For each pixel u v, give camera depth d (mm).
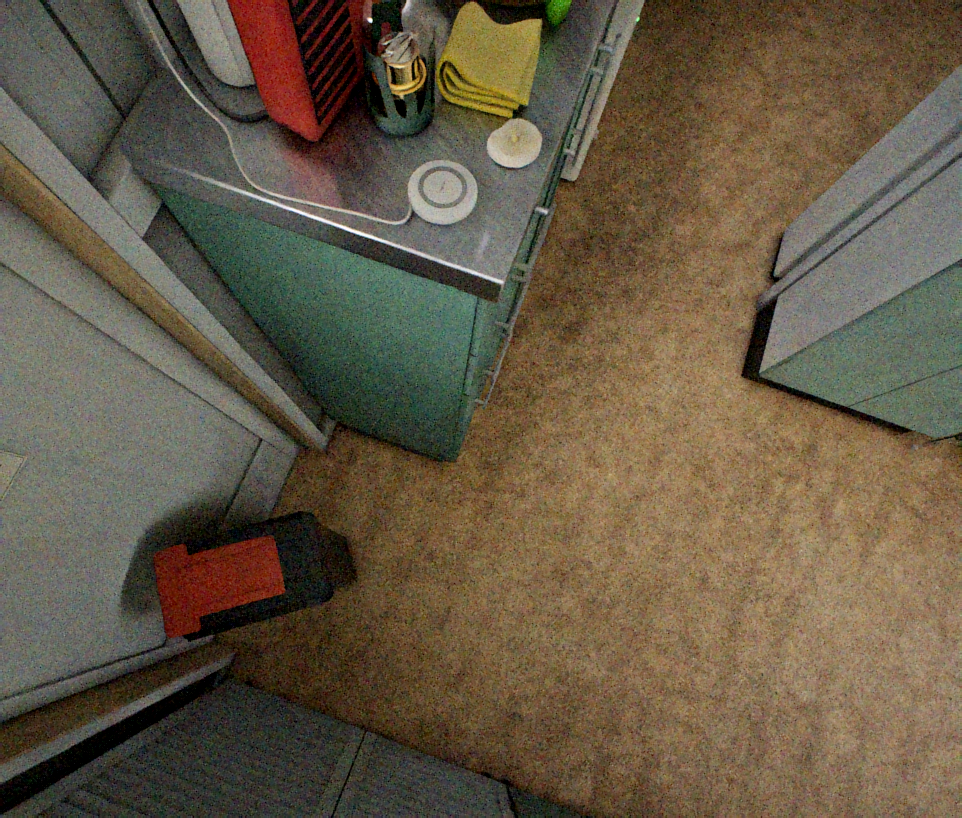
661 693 1191
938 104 982
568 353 1365
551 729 1165
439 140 414
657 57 1588
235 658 1171
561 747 1158
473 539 1250
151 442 694
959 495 1323
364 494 1263
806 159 1529
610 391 1346
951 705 1211
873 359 1059
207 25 369
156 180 428
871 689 1212
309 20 321
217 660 1062
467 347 534
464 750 1149
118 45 408
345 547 1181
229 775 721
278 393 883
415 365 643
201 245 527
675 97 1558
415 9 442
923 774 1177
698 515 1285
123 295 540
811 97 1579
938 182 895
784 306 1272
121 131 433
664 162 1506
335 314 576
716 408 1348
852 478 1322
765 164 1519
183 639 1011
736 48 1608
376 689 1169
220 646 1148
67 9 362
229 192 405
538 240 507
